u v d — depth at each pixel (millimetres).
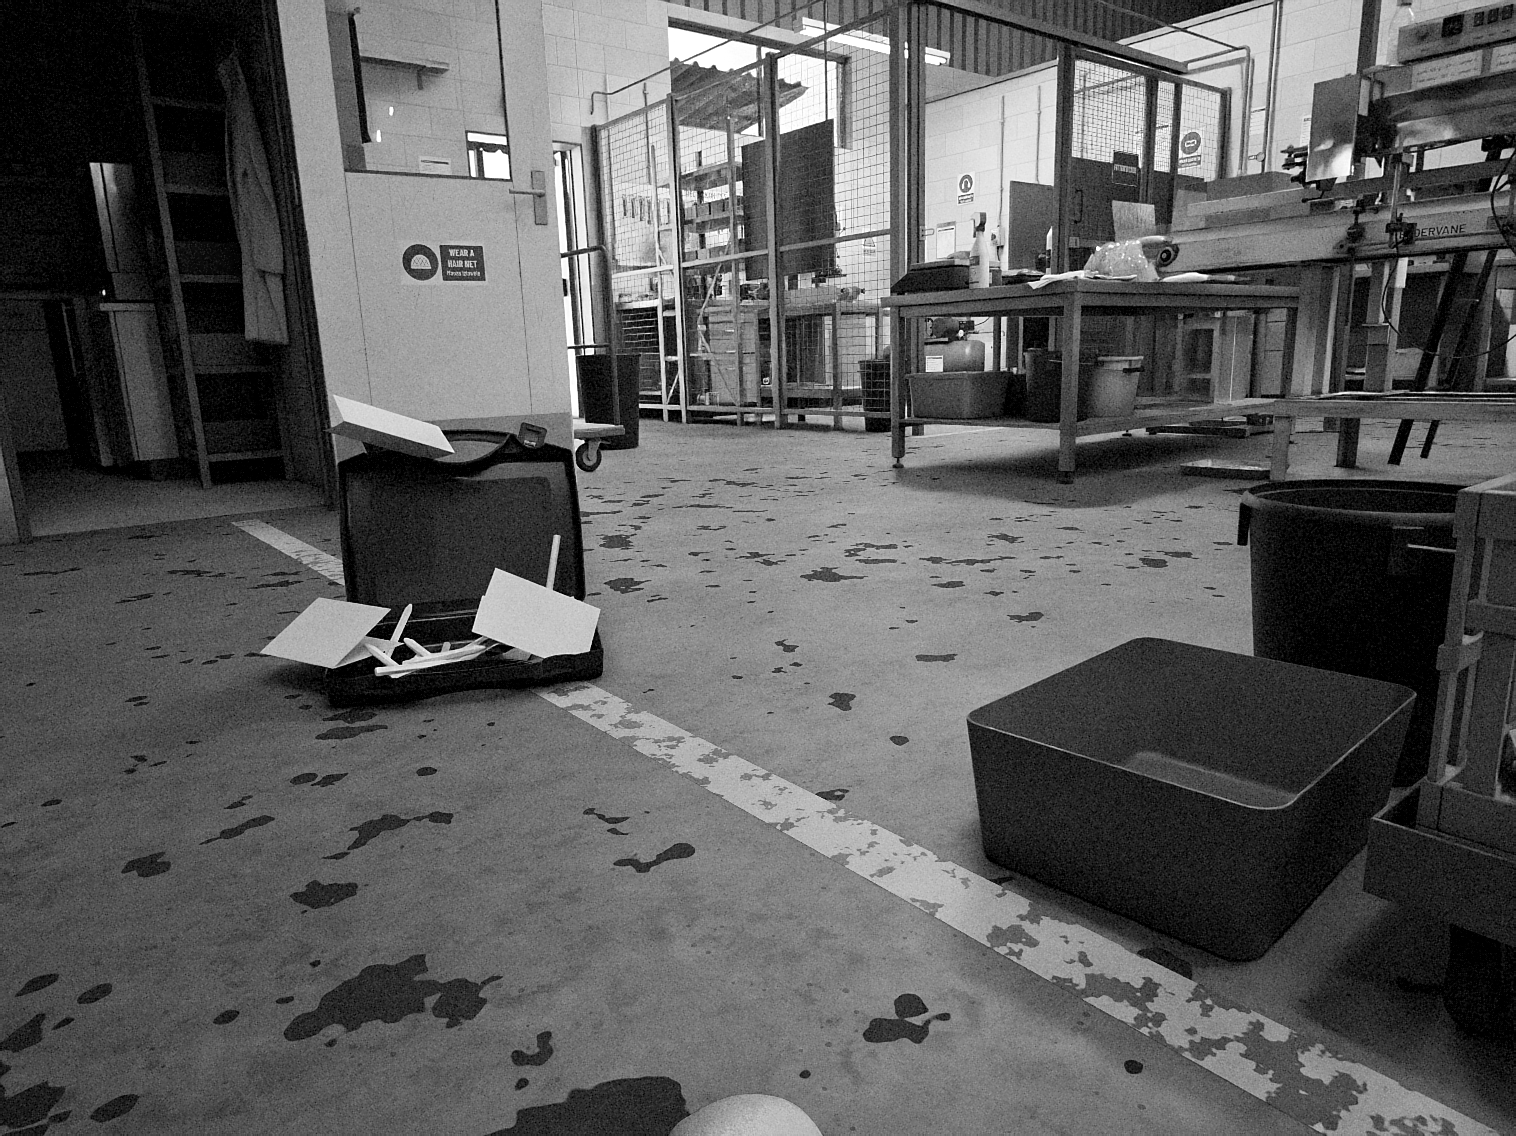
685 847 955
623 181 7611
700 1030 695
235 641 1739
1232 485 3198
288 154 3133
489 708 1359
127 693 1474
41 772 1189
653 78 7638
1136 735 1122
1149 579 1970
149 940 828
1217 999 709
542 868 925
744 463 4326
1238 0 12875
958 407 3763
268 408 4431
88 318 4625
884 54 9075
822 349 8325
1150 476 3476
